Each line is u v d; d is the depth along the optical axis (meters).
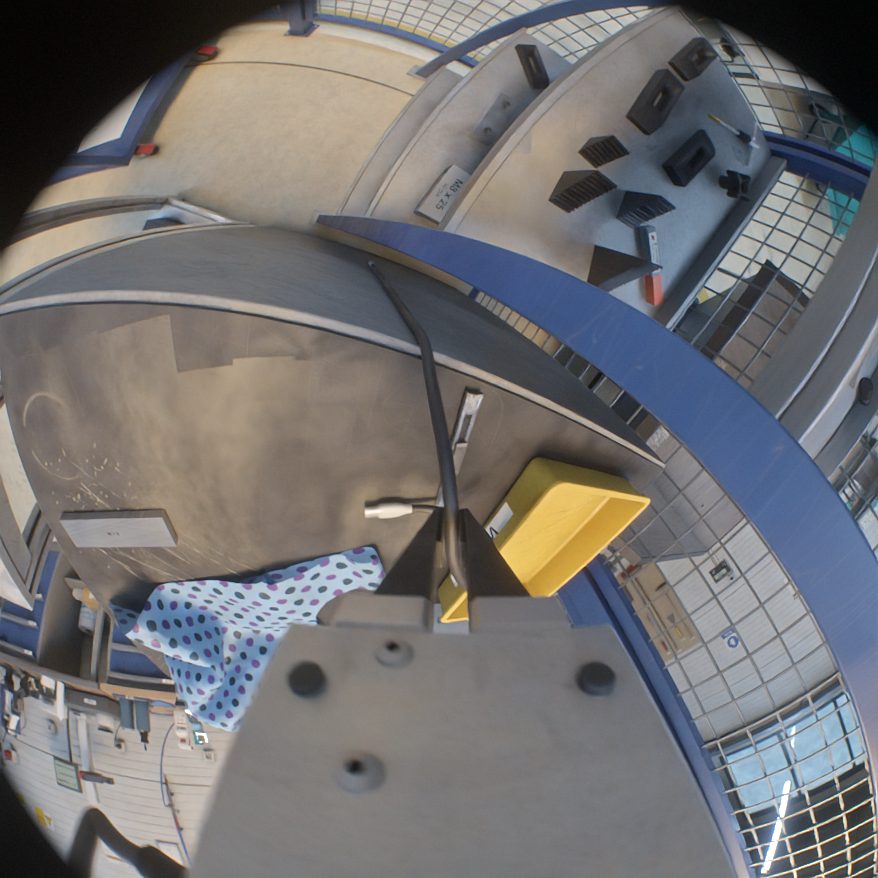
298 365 0.140
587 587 0.491
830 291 0.051
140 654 0.852
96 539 0.122
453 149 0.313
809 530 0.060
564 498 0.340
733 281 1.191
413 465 0.230
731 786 2.062
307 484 0.203
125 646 0.790
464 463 0.248
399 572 0.085
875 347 0.065
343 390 0.164
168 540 0.166
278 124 0.263
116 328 0.064
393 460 0.219
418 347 0.166
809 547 0.060
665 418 0.093
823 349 0.062
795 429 0.079
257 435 0.159
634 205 0.220
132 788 0.484
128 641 0.834
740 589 2.741
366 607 0.064
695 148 0.142
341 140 0.405
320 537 0.250
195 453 0.144
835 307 0.052
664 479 1.537
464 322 0.329
